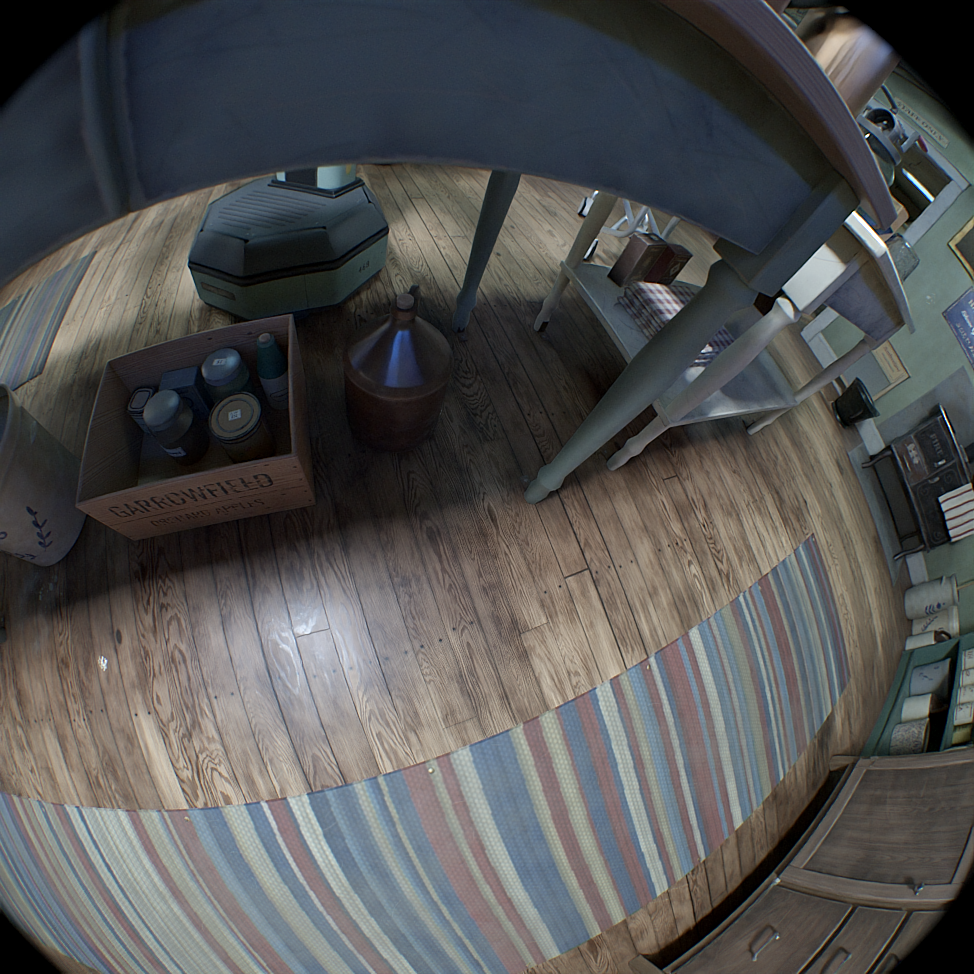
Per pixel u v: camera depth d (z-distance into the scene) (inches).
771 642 32.79
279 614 23.43
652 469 36.40
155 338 27.92
